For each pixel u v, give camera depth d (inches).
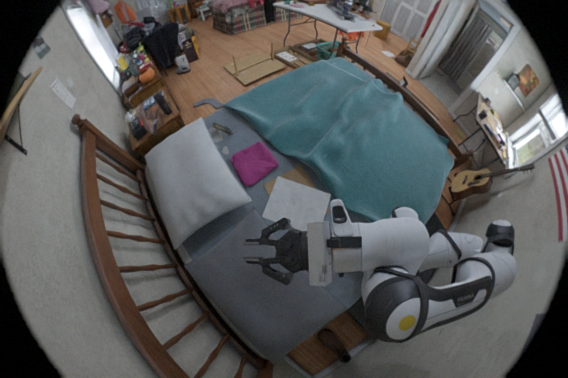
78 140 17.00
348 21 49.37
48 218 7.03
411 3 68.21
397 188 34.37
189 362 14.26
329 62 48.75
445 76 92.09
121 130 38.93
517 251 13.37
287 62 75.30
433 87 81.49
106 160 22.95
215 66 77.77
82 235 12.23
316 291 24.68
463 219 46.06
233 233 27.70
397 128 39.89
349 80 45.38
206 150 31.42
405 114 41.95
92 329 6.02
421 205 32.84
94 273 11.26
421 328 5.10
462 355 10.17
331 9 54.31
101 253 12.60
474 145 46.00
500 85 30.11
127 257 19.42
